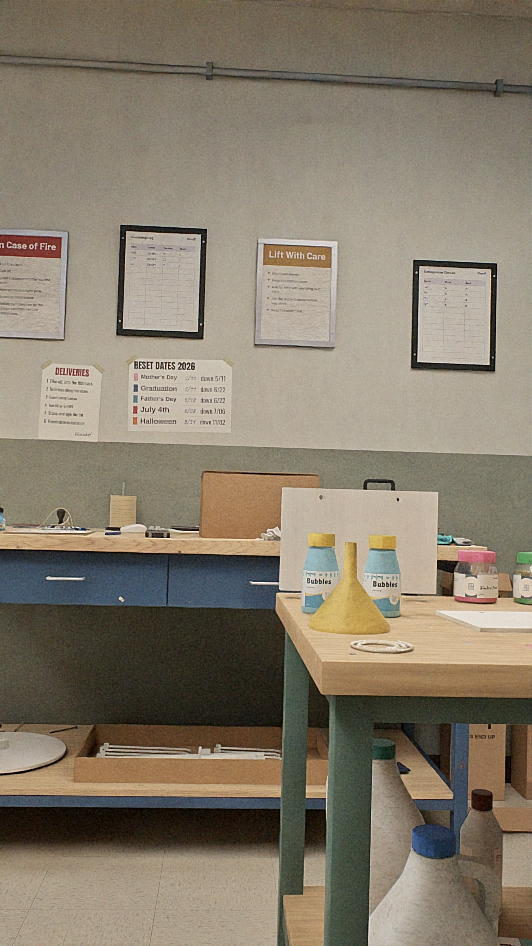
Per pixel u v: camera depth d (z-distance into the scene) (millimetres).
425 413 3068
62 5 3051
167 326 3018
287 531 1192
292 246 3056
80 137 3036
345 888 715
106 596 2278
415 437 3062
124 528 2612
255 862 2286
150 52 3063
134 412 3006
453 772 2325
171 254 3029
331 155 3086
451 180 3108
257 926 1936
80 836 2430
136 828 2502
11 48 3034
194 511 3006
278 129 3079
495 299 3086
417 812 1107
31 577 2269
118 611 2976
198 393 3022
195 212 3049
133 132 3048
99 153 3038
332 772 722
